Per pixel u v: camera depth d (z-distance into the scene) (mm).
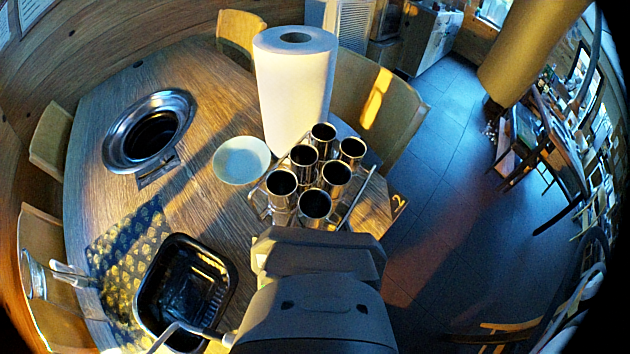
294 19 1300
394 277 829
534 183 1090
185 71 653
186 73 643
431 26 1384
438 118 1597
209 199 352
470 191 1117
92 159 394
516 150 876
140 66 729
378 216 336
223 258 255
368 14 1303
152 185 362
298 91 268
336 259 133
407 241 947
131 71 708
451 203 1073
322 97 295
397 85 402
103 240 267
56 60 406
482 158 1306
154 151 574
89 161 389
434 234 956
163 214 324
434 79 2063
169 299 226
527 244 748
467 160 1294
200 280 257
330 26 1199
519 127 910
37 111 405
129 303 203
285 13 1219
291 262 128
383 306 82
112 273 230
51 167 340
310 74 251
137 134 545
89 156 400
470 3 2102
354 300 75
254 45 247
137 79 650
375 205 350
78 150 412
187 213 331
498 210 992
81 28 443
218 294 246
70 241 238
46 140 369
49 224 236
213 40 1031
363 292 83
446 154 1332
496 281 670
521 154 843
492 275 707
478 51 2515
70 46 441
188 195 355
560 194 917
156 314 199
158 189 358
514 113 1074
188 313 218
